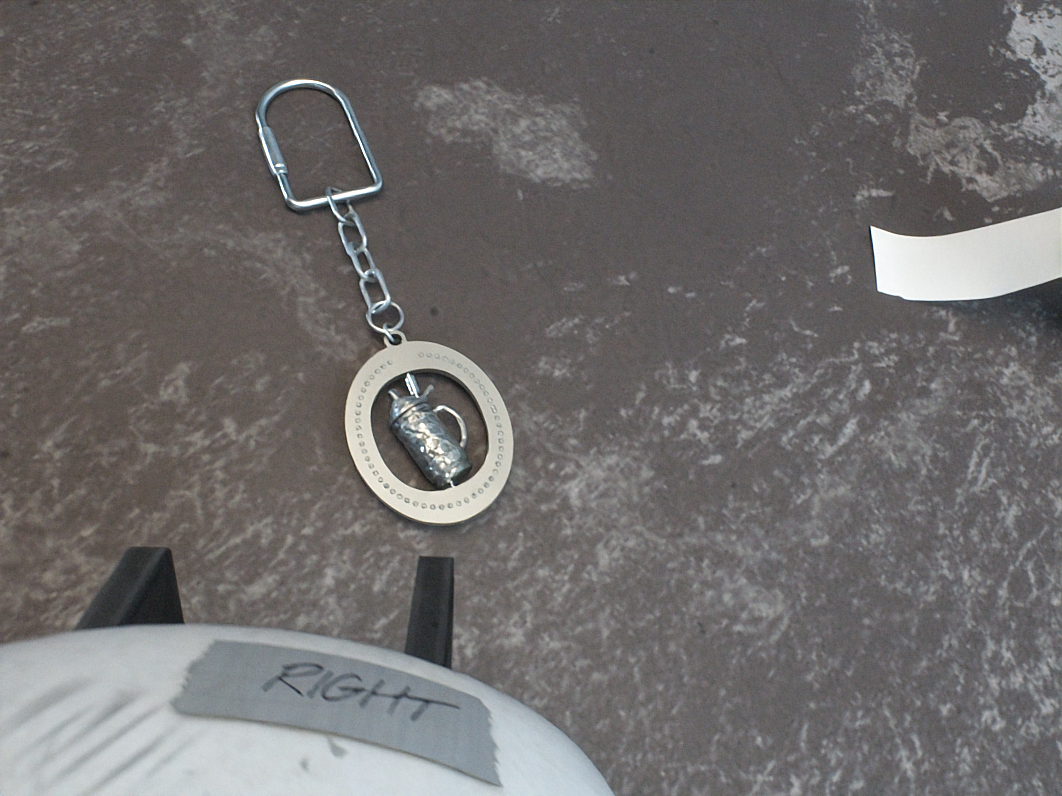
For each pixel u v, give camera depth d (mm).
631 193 203
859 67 238
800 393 189
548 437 173
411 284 182
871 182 220
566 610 159
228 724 52
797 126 223
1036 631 176
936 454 189
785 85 229
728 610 165
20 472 151
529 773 58
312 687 56
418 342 170
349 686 57
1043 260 190
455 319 180
